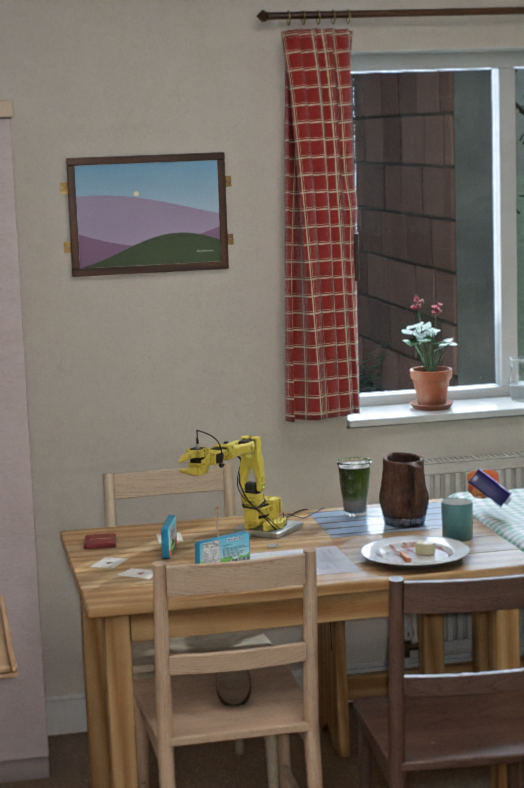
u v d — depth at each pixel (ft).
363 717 11.856
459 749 11.178
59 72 14.766
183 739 11.600
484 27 15.548
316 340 15.199
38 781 14.571
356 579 12.091
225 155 15.207
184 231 15.195
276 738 13.638
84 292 15.124
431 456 16.111
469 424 16.145
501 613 12.479
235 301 15.444
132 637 11.876
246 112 15.186
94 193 14.962
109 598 11.827
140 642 13.785
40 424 15.229
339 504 15.984
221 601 11.845
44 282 15.031
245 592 11.879
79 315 15.148
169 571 11.260
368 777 12.242
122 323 15.246
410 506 13.510
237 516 14.202
